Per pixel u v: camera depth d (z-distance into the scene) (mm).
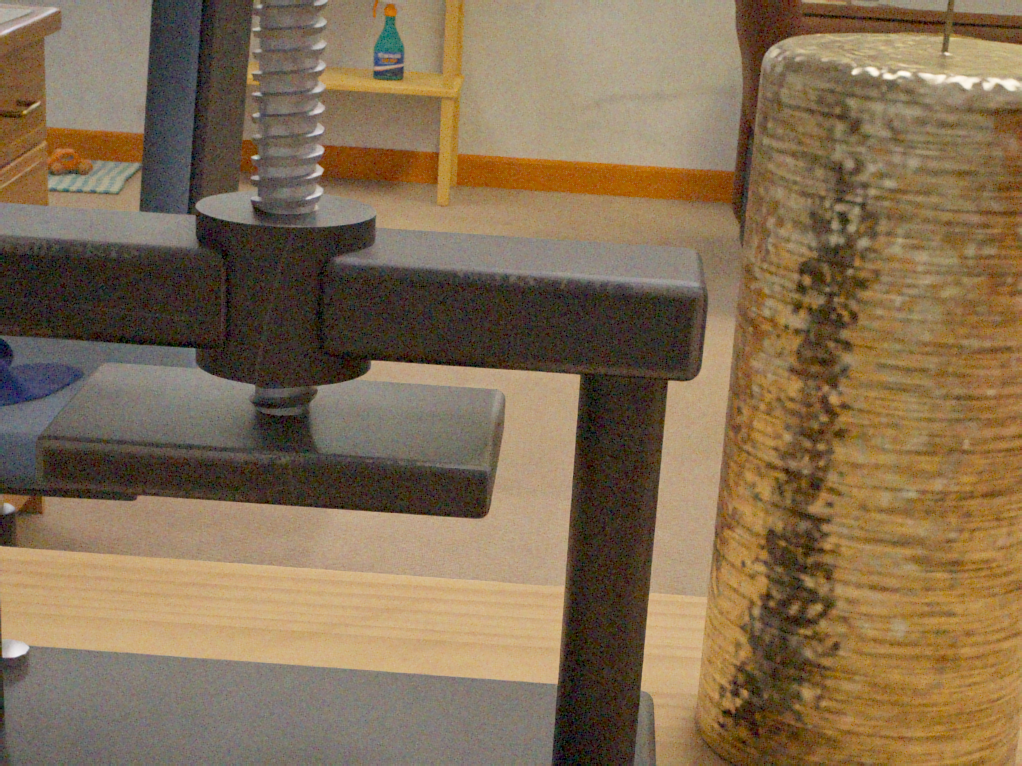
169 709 433
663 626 522
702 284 365
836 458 413
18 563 538
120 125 5906
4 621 502
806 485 418
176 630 503
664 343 366
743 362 428
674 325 365
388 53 5564
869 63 393
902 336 400
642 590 396
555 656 500
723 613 446
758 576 433
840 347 406
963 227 391
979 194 389
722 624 447
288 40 361
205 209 372
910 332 400
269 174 371
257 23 5779
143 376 407
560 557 3185
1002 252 394
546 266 368
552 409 3910
